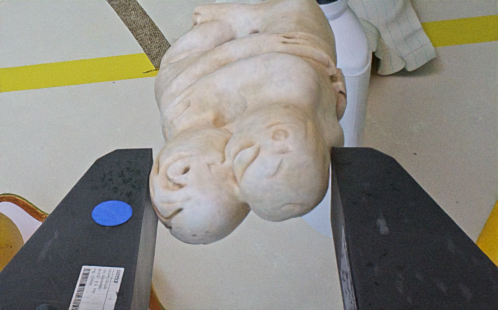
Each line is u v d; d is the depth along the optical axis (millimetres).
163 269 587
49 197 646
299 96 236
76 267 210
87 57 745
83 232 221
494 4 707
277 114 224
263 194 216
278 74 241
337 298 550
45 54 757
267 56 248
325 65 259
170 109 253
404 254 201
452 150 614
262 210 219
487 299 186
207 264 584
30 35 778
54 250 217
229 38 305
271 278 568
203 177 222
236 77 248
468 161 605
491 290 188
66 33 772
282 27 280
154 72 718
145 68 724
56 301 201
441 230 206
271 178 214
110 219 224
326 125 242
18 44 772
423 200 216
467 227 570
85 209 229
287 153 214
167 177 227
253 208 223
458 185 593
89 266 209
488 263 195
